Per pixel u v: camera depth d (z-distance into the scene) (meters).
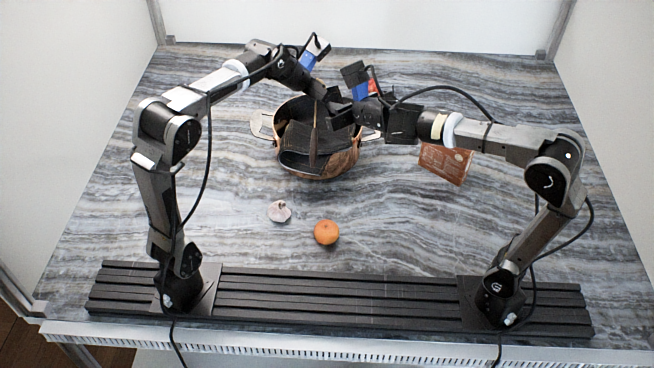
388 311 1.020
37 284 1.098
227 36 1.744
